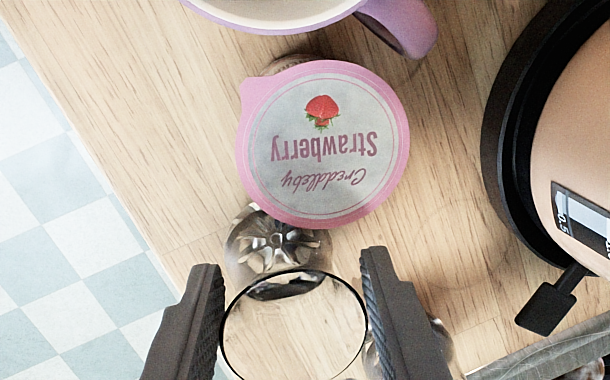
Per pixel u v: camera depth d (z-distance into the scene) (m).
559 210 0.250
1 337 1.303
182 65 0.248
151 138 0.259
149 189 0.269
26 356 1.336
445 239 0.314
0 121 1.103
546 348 0.359
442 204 0.304
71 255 1.249
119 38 0.239
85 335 1.342
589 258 0.250
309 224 0.217
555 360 0.367
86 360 1.372
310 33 0.253
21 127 1.115
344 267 0.309
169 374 0.157
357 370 0.342
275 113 0.196
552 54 0.263
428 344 0.161
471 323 0.343
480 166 0.298
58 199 1.190
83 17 0.233
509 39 0.271
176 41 0.243
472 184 0.302
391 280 0.196
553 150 0.245
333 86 0.196
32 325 1.305
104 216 1.225
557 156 0.243
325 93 0.196
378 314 0.182
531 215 0.288
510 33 0.270
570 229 0.248
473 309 0.339
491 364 0.360
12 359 1.333
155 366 0.162
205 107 0.258
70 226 1.220
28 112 1.106
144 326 1.362
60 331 1.325
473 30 0.266
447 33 0.264
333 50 0.258
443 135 0.286
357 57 0.261
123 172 0.263
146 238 0.280
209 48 0.247
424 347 0.160
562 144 0.239
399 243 0.309
